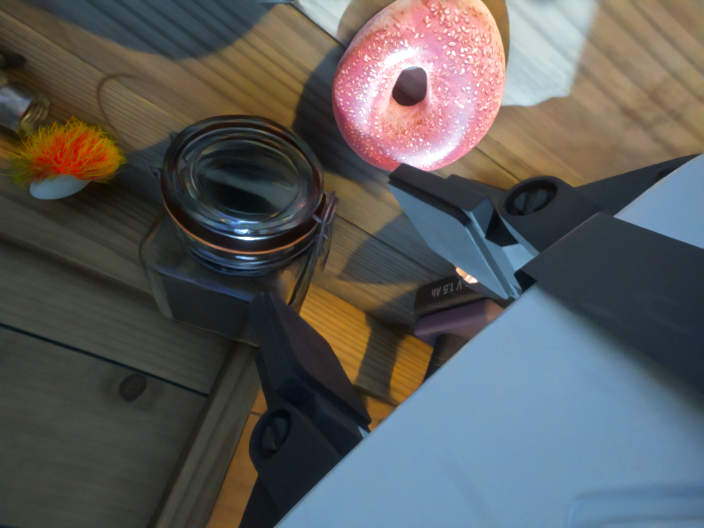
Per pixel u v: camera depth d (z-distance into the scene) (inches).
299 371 3.35
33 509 12.65
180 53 9.75
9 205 12.94
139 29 9.56
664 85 7.87
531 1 7.25
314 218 9.29
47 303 14.58
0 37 10.85
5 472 12.65
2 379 13.33
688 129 8.41
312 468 2.66
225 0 8.51
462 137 8.45
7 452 12.81
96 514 13.22
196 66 9.91
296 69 9.28
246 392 14.97
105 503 13.40
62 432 13.51
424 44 7.36
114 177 14.39
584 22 7.33
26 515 12.55
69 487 13.14
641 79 7.86
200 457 13.51
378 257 14.35
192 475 13.23
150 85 10.74
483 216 3.31
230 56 9.46
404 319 17.64
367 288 16.28
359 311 17.93
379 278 15.46
